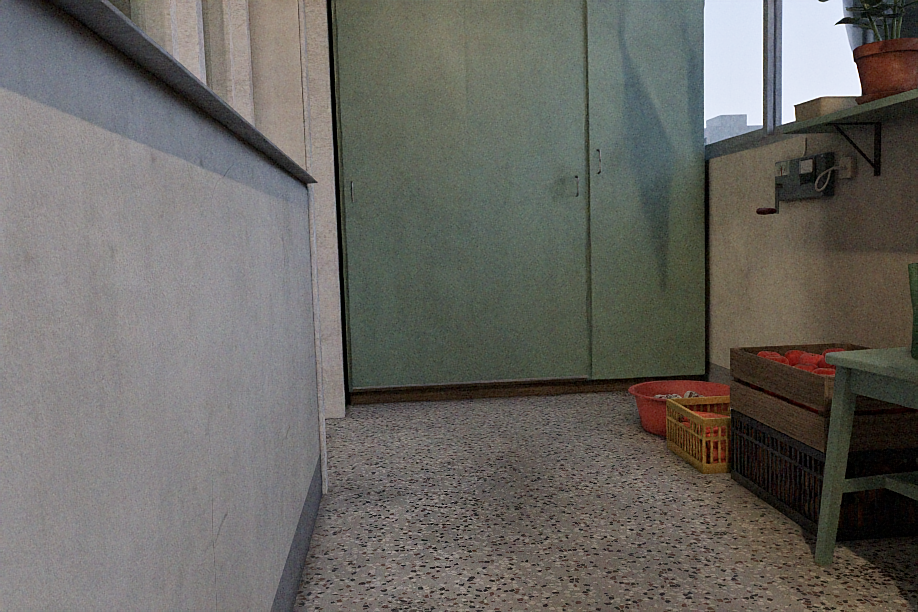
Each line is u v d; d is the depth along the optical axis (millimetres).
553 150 3350
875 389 1511
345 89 3229
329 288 3102
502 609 1486
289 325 1628
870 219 2297
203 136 914
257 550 1156
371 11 3212
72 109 530
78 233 531
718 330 3392
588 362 3458
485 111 3307
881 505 1807
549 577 1619
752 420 2081
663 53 3349
